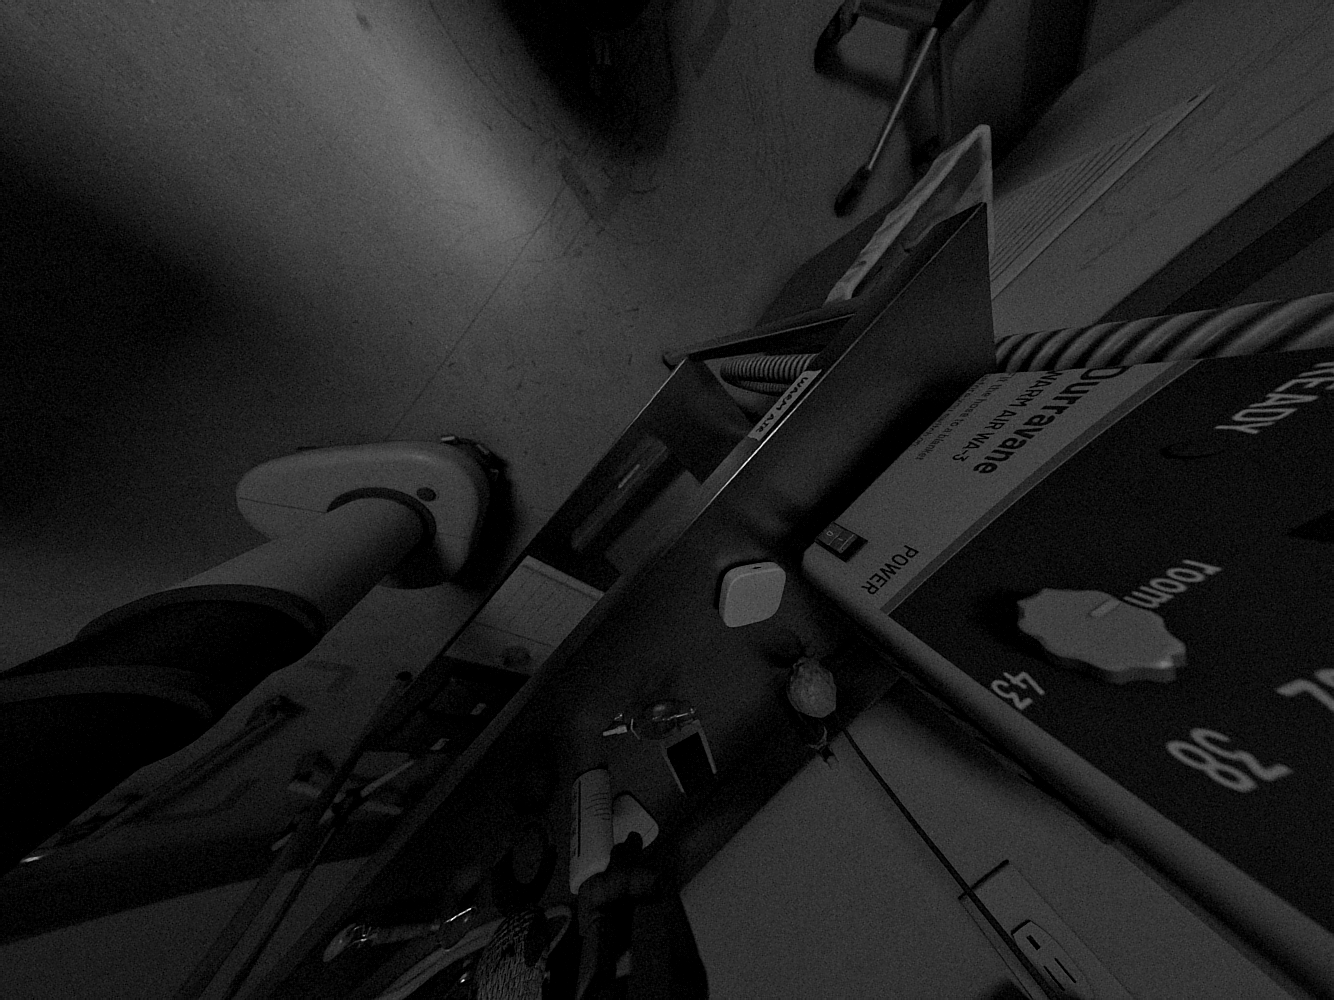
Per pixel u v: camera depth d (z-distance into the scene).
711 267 0.921
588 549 0.832
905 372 0.276
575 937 0.568
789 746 0.487
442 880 0.364
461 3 0.628
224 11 0.580
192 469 0.763
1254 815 0.126
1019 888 0.322
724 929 0.451
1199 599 0.150
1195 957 0.280
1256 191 0.533
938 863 0.357
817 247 1.001
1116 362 0.264
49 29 0.563
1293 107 0.575
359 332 0.741
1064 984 0.296
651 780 0.442
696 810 0.534
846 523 0.283
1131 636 0.141
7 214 0.604
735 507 0.277
